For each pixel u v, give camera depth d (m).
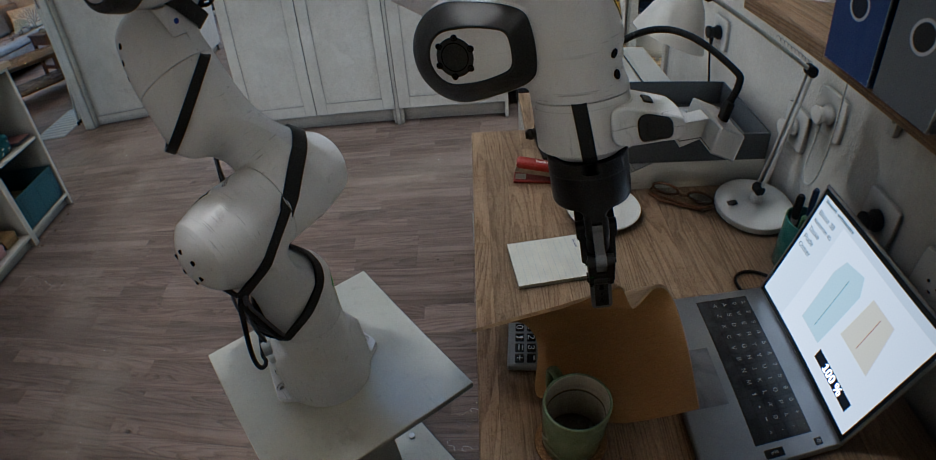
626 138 0.427
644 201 1.021
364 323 0.909
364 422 0.750
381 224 2.228
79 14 2.922
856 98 0.718
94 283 2.017
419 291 1.904
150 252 2.172
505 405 0.687
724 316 0.757
